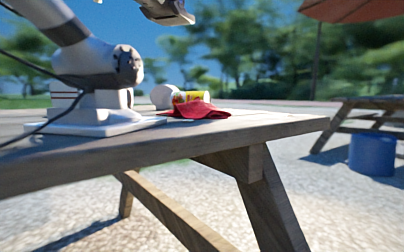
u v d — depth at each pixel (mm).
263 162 432
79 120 304
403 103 1891
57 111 315
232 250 489
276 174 439
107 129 276
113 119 317
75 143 250
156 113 612
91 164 226
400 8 3055
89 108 325
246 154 390
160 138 273
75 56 303
